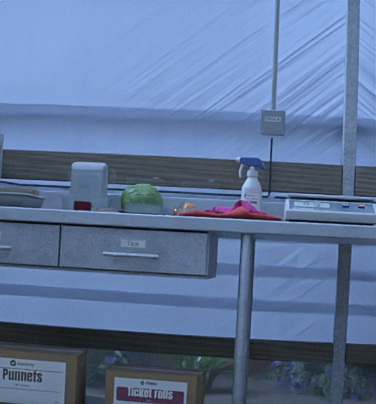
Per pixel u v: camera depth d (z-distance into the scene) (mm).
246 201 3270
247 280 2910
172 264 2933
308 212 2959
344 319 3590
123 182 3673
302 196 3061
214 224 2905
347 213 2950
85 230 2960
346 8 3707
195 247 2930
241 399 2891
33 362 3096
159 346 3625
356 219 2946
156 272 2936
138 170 3672
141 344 3630
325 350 3574
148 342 3629
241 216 2919
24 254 2971
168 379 3063
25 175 3706
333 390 3577
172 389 3058
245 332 2903
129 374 3083
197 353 3612
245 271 2910
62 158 3698
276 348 3589
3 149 3720
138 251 2943
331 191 3608
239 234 3078
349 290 3599
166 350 3621
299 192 3619
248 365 3522
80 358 3178
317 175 3616
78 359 3131
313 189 3614
